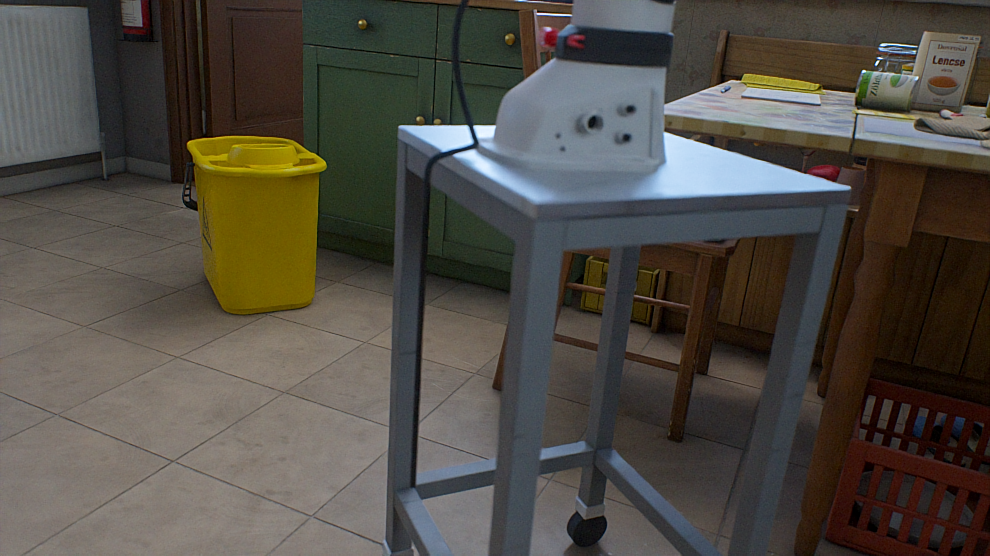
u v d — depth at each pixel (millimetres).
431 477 1172
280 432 1634
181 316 2152
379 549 1314
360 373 1912
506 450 756
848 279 1856
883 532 1367
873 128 1196
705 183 786
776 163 2406
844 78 2227
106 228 2837
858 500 1369
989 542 1293
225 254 2118
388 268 2651
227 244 2104
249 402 1741
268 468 1510
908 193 1121
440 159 820
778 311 2141
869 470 1634
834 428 1267
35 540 1272
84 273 2403
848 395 1242
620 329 1212
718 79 2345
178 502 1392
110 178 3518
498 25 2240
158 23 3327
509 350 732
